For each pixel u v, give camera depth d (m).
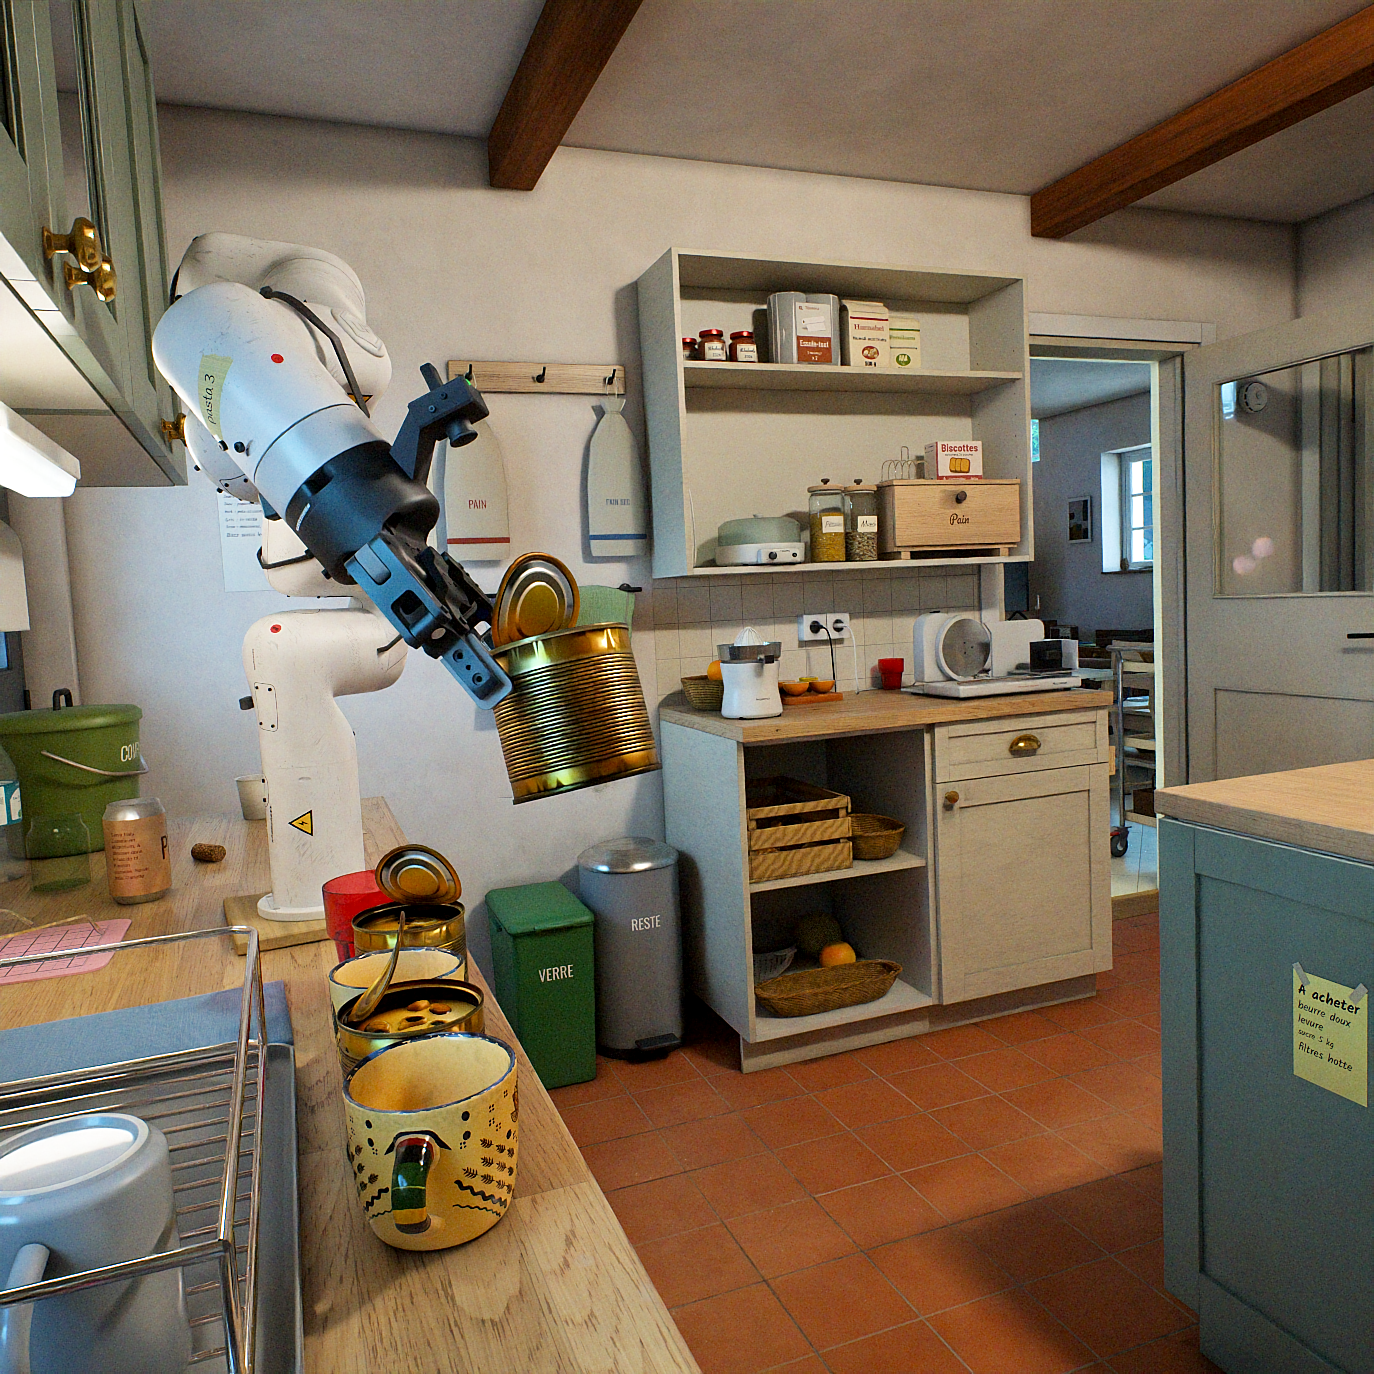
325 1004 0.881
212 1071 0.746
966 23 2.413
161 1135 0.424
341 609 1.142
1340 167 3.397
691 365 2.835
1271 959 1.464
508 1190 0.553
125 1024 0.852
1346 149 3.252
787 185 3.206
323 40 2.353
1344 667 3.295
